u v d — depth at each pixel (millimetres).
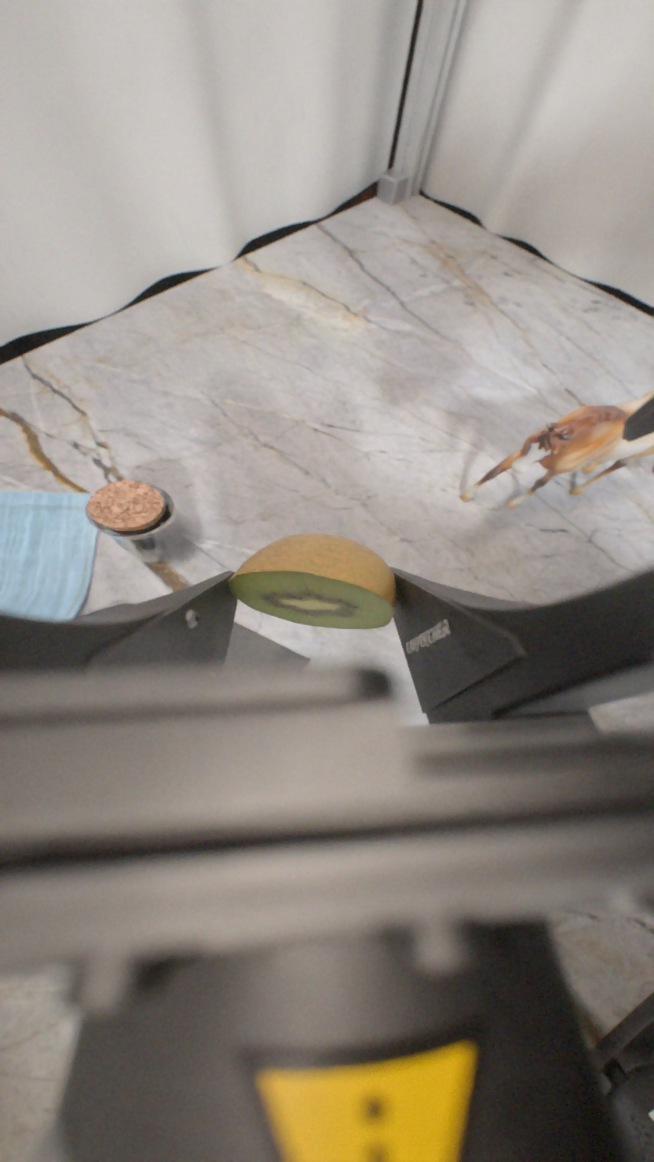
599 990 248
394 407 385
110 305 375
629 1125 204
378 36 371
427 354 414
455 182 486
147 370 365
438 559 336
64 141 275
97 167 302
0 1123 200
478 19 369
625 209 417
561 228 464
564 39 350
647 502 383
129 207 338
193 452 342
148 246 373
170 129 308
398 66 411
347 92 385
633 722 308
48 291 338
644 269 462
